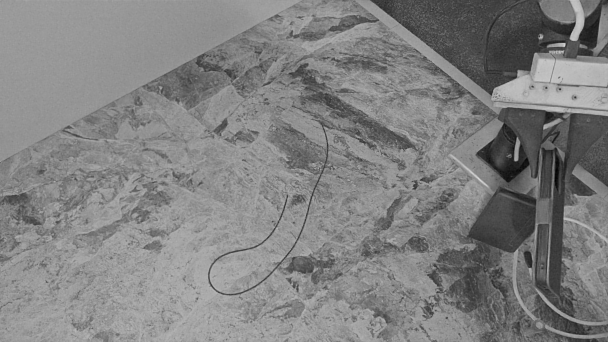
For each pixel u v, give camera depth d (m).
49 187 0.979
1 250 0.913
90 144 1.030
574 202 1.009
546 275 0.559
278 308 0.880
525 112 0.617
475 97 1.132
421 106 1.113
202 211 0.966
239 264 0.917
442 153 1.054
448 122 1.094
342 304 0.888
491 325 0.881
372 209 0.983
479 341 0.866
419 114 1.102
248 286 0.898
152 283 0.893
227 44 1.180
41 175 0.991
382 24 1.233
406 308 0.889
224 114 1.081
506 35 2.505
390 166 1.033
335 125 1.078
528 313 0.889
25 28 0.852
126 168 1.006
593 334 0.880
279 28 1.213
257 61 1.158
